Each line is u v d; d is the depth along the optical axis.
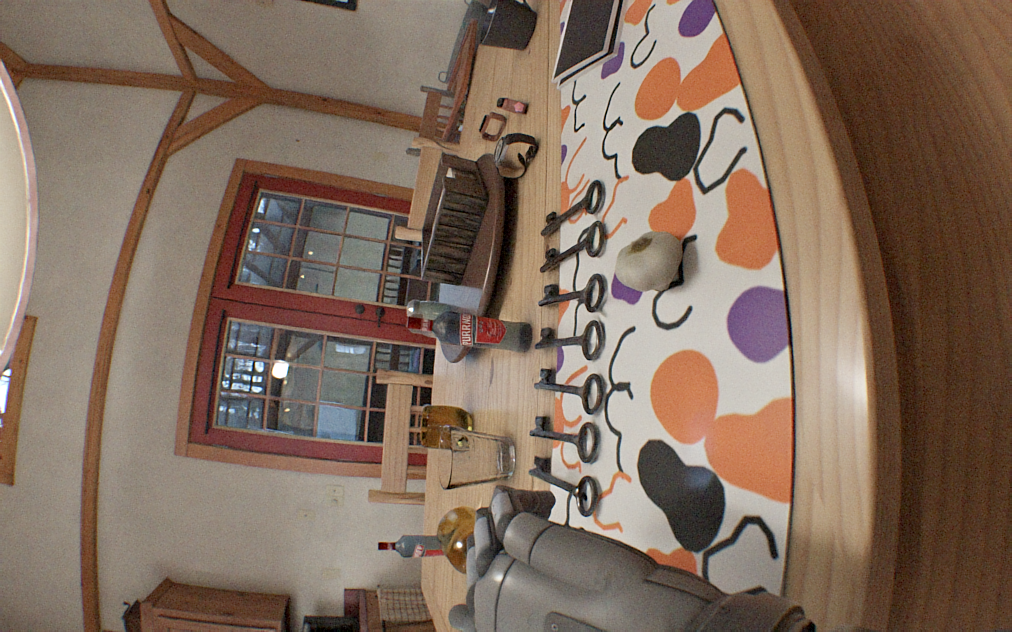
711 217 0.228
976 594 0.173
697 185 0.242
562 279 0.417
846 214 0.146
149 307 1.874
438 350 1.060
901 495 0.265
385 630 1.587
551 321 0.436
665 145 0.277
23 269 0.514
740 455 0.183
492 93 0.912
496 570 0.138
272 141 2.368
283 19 1.783
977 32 0.205
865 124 0.341
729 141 0.216
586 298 0.352
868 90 0.333
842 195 0.148
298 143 2.441
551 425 0.399
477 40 1.686
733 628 0.078
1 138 0.396
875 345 0.132
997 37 0.188
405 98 2.550
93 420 1.571
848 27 0.346
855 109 0.352
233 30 1.794
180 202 2.049
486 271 0.574
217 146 2.202
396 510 2.245
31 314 1.507
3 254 0.452
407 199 2.682
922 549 0.230
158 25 1.619
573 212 0.398
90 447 1.530
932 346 0.265
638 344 0.284
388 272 2.543
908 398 0.281
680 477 0.221
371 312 2.443
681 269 0.250
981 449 0.205
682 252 0.239
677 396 0.237
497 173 0.609
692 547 0.198
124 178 1.897
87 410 1.564
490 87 0.949
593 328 0.346
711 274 0.224
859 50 0.337
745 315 0.196
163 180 2.015
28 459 1.352
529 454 0.437
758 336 0.186
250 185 2.262
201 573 1.682
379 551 2.144
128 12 1.465
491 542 0.157
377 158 2.648
